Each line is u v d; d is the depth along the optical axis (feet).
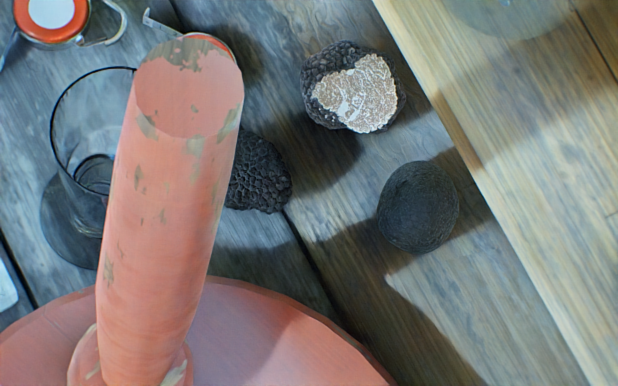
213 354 2.476
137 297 1.592
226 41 2.784
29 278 2.580
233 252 2.654
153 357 1.907
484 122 2.018
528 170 2.006
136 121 1.154
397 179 2.623
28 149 2.654
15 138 2.657
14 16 2.685
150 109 1.130
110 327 1.794
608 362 1.937
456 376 2.648
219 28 2.790
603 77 2.070
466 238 2.735
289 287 2.650
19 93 2.685
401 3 2.056
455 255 2.721
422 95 2.813
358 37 2.831
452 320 2.681
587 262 1.977
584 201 2.005
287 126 2.749
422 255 2.711
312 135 2.751
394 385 2.520
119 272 1.544
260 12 2.814
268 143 2.610
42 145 2.661
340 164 2.742
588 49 2.080
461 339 2.672
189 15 2.789
